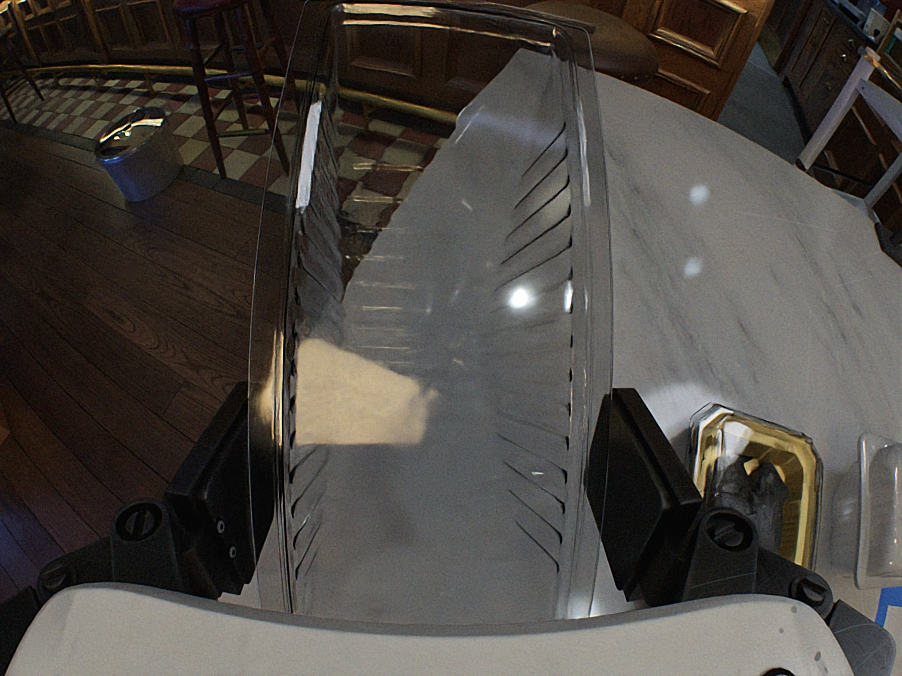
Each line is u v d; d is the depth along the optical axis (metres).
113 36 1.711
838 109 0.677
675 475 0.071
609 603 0.239
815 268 0.384
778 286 0.366
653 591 0.068
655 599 0.068
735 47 0.879
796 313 0.352
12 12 1.525
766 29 2.676
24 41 1.832
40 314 1.203
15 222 1.423
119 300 1.245
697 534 0.061
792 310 0.353
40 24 1.672
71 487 0.948
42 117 1.876
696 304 0.347
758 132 1.941
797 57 2.120
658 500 0.069
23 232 1.391
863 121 1.223
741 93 2.162
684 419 0.299
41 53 1.978
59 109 1.895
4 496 0.886
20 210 1.460
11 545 0.818
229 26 1.451
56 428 1.023
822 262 0.390
